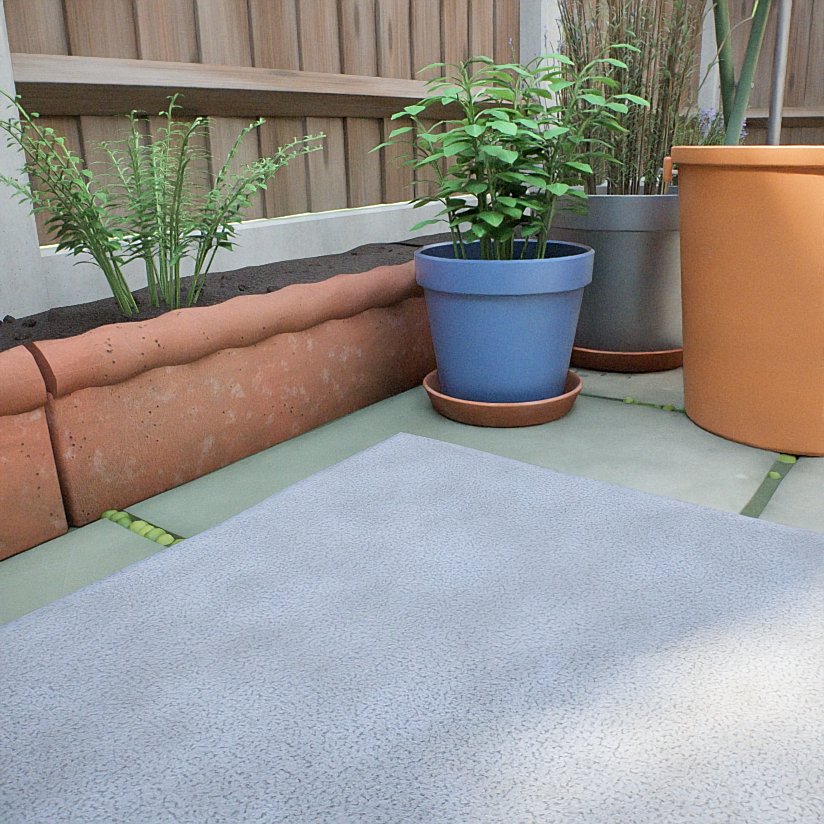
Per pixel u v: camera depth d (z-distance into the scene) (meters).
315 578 0.473
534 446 0.690
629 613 0.429
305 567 0.485
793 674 0.367
